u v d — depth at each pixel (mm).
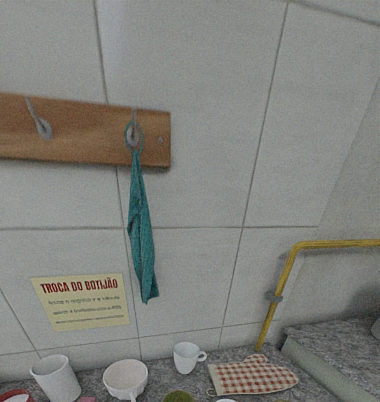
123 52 275
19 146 293
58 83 278
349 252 596
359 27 316
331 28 309
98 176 347
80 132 299
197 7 268
